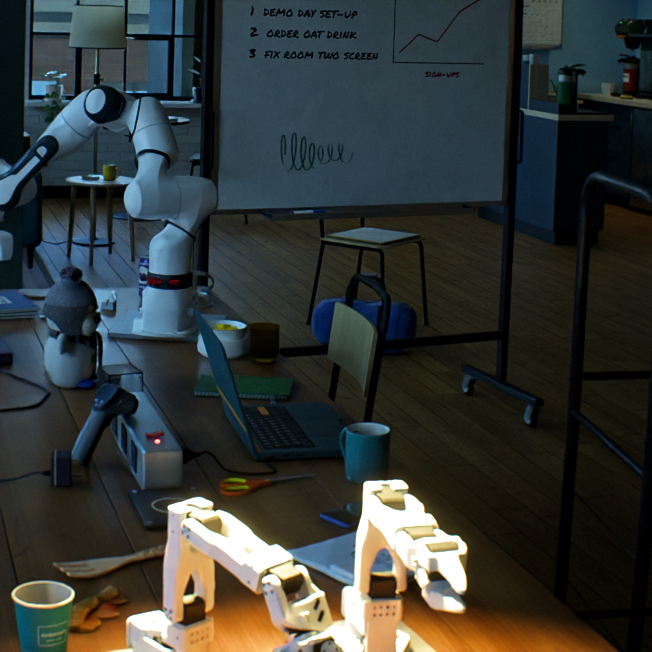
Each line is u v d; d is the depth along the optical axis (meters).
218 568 2.070
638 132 11.536
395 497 1.664
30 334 3.530
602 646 1.815
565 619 1.905
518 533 4.227
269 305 7.517
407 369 6.233
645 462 2.615
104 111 3.709
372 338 3.611
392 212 5.215
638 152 11.532
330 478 2.506
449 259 9.094
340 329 3.954
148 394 3.022
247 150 5.062
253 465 2.567
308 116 5.147
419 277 8.442
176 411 2.901
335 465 2.581
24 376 3.125
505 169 5.497
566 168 9.729
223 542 1.535
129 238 9.530
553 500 4.531
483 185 5.466
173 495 2.362
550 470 4.844
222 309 3.917
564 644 1.822
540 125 9.949
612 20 12.695
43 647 1.705
